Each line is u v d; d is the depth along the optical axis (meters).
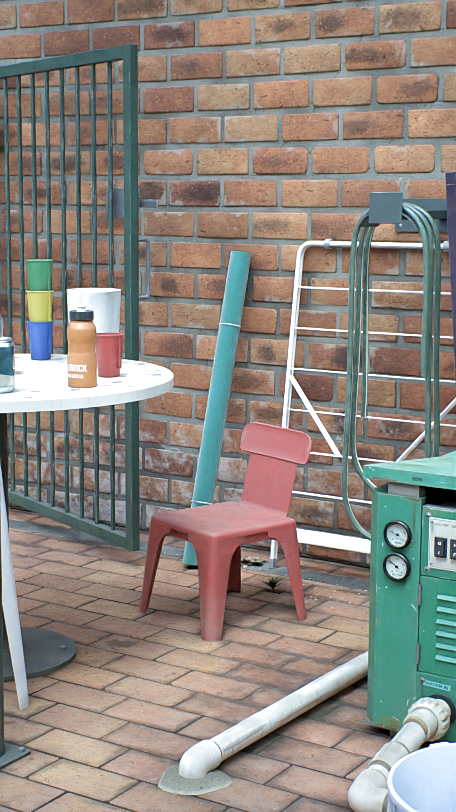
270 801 2.624
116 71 4.601
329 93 4.172
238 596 3.989
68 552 4.470
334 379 4.291
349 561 4.341
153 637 3.606
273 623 3.731
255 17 4.281
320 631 3.663
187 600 3.945
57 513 4.636
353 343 3.816
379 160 4.109
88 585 4.091
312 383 4.332
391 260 4.129
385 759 2.610
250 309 4.422
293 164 4.271
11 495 4.918
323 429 4.214
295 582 3.738
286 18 4.221
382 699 2.921
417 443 4.044
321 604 3.907
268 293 4.378
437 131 3.997
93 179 4.269
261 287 4.390
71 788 2.679
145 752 2.859
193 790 2.656
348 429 3.849
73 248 4.791
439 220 4.019
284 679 3.292
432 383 4.110
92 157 4.260
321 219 4.241
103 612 3.821
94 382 3.106
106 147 4.663
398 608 2.872
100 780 2.715
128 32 4.550
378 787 2.528
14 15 4.803
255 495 3.885
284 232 4.319
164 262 4.586
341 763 2.804
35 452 5.008
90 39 4.643
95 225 4.291
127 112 4.053
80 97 4.692
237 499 4.545
